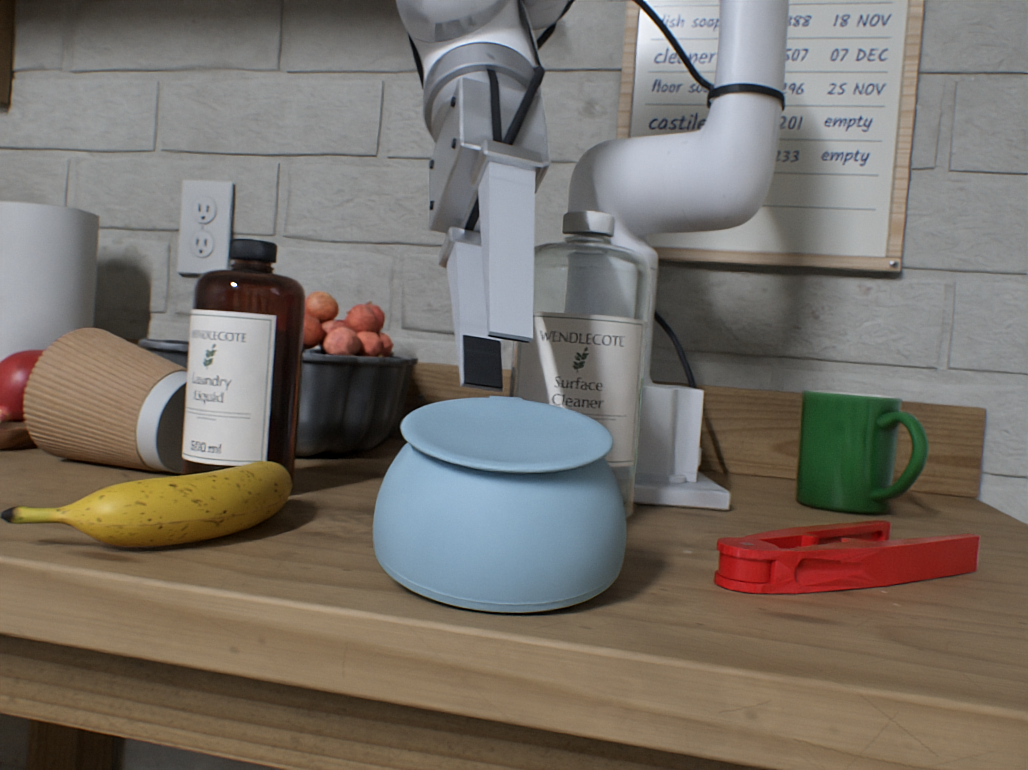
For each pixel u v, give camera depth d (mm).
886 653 360
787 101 929
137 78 1127
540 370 592
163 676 458
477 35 557
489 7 549
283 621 370
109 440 637
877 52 908
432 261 1035
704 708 331
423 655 356
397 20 1041
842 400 717
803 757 323
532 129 524
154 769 1128
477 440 403
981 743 309
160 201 1116
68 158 1152
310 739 439
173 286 1118
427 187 1035
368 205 1052
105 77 1138
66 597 395
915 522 703
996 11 893
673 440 725
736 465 937
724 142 673
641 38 964
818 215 924
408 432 395
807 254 923
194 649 380
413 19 555
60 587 395
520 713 347
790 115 929
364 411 800
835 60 918
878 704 316
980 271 900
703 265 966
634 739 337
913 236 913
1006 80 894
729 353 959
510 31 568
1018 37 888
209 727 452
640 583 443
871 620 407
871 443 713
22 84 1162
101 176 1136
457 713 354
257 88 1083
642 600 412
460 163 508
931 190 909
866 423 712
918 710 313
